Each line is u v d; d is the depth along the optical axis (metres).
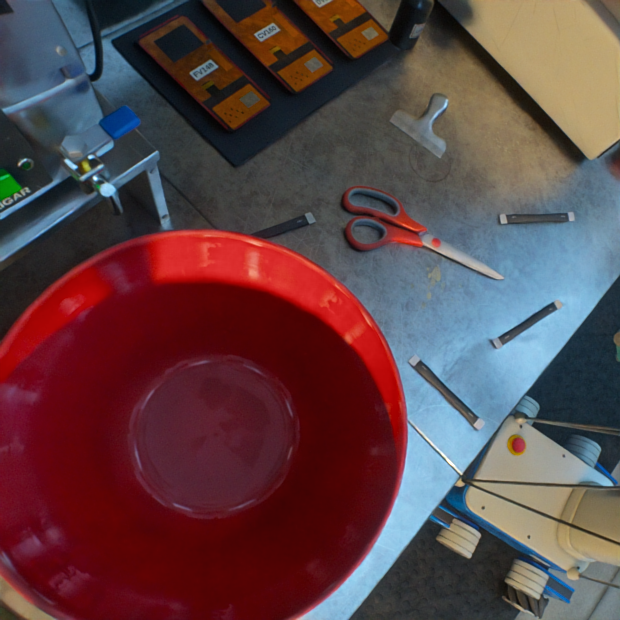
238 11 0.544
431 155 0.610
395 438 0.383
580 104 0.619
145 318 0.417
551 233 0.642
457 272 0.589
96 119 0.325
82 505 0.376
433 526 1.388
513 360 0.588
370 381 0.414
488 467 1.101
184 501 0.451
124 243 0.339
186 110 0.522
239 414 0.480
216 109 0.514
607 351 1.684
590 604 1.488
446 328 0.570
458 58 0.655
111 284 0.362
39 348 0.337
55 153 0.321
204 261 0.388
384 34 0.597
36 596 0.287
